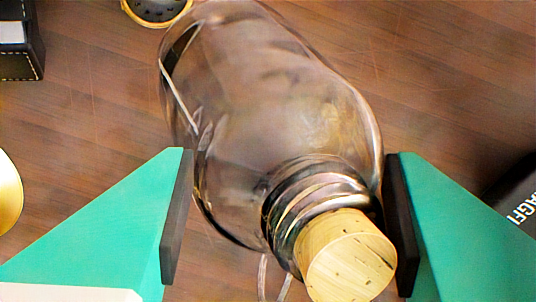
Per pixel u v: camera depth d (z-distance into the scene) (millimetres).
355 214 108
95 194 376
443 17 293
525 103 315
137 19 301
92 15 309
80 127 349
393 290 400
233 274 405
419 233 102
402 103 322
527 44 296
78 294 90
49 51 323
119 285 95
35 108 344
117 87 332
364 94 321
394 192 114
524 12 287
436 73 310
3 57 301
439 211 105
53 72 330
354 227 104
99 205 114
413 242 103
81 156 361
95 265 99
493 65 304
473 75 309
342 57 310
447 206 106
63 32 316
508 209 335
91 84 332
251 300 417
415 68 309
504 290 88
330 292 109
